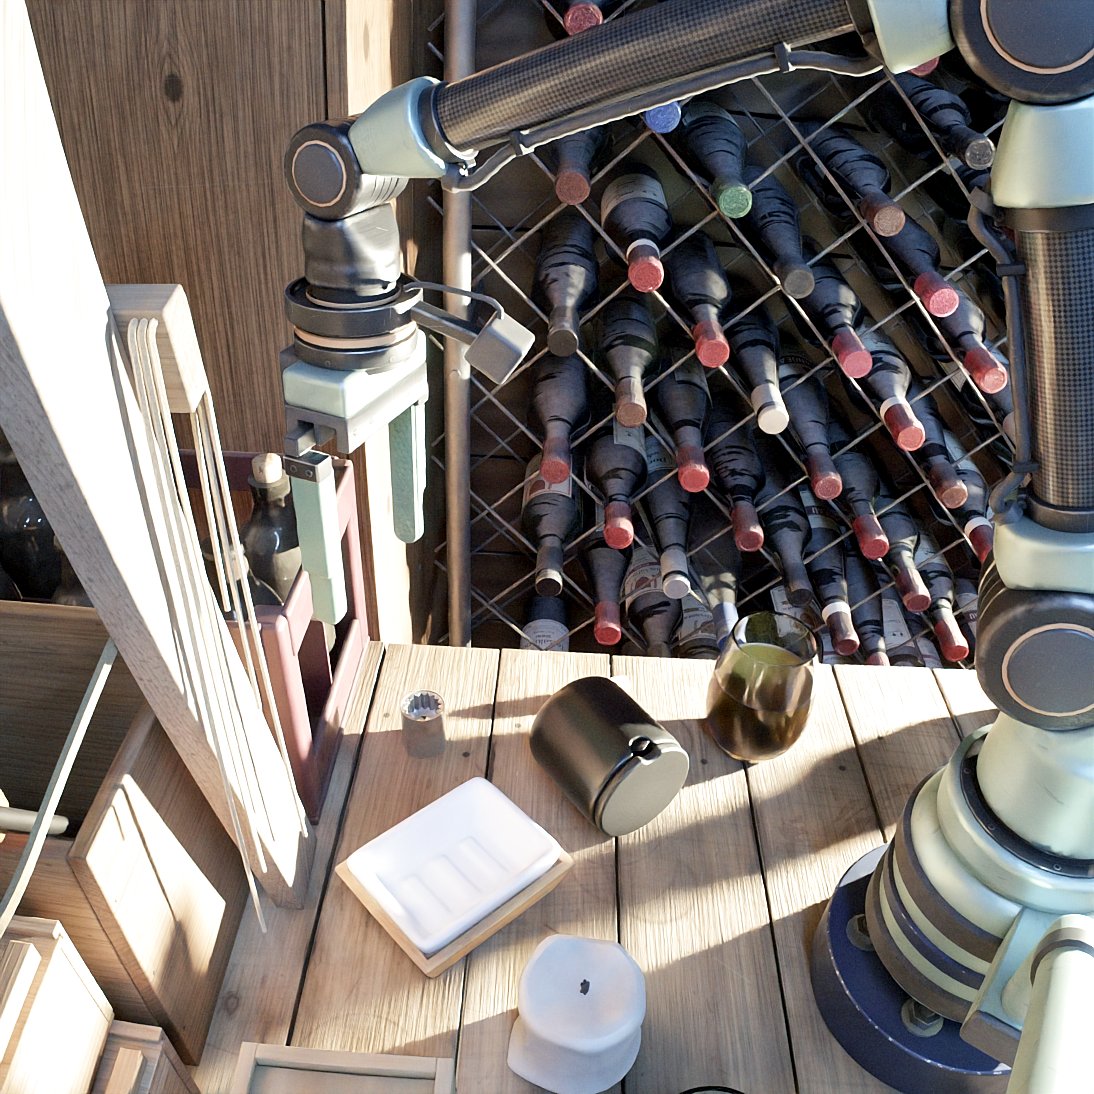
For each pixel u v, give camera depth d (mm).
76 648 490
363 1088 389
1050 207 281
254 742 456
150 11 530
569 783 614
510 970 542
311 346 432
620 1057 469
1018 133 275
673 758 614
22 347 226
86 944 389
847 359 837
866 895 522
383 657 786
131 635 328
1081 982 275
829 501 1008
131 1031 399
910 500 1250
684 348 1101
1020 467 348
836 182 833
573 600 1390
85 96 560
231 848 534
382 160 373
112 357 280
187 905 460
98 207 607
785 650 710
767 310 1035
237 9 533
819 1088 485
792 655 706
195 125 576
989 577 398
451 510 985
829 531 1160
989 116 909
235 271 639
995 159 299
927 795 478
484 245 1075
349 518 688
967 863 426
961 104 790
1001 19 252
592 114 345
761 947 566
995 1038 359
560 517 1049
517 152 362
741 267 1089
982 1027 361
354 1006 512
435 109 361
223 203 609
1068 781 378
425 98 361
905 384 941
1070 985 272
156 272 638
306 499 454
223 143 585
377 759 679
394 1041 496
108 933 382
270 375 688
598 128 851
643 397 887
